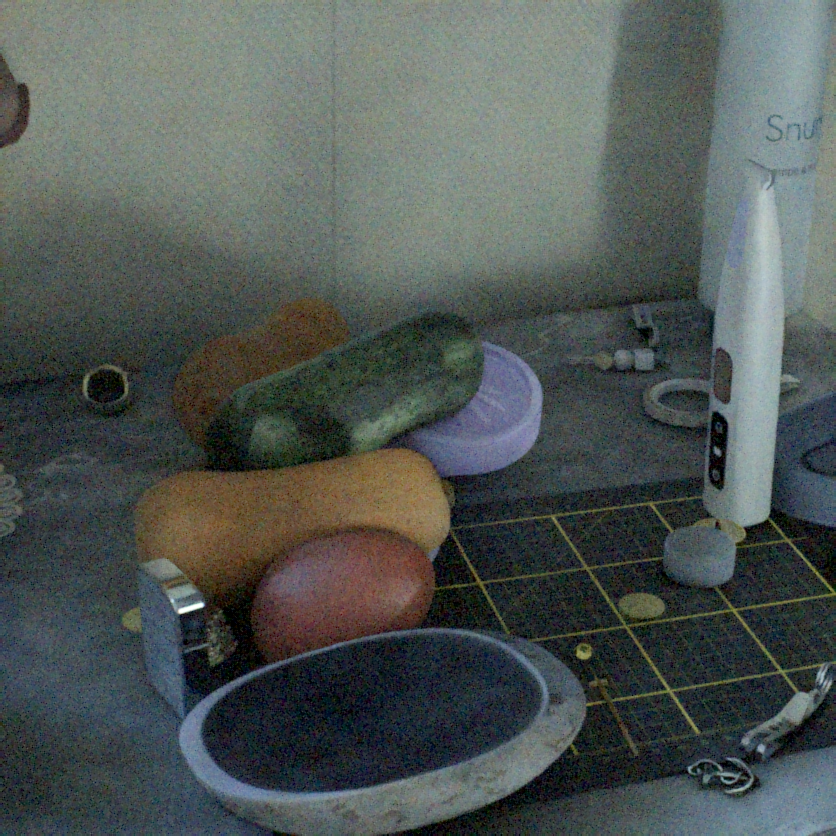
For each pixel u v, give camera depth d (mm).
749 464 797
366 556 652
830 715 684
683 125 1049
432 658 647
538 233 1039
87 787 614
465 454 817
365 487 700
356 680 634
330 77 938
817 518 821
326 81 938
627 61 1013
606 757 650
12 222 895
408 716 624
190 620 633
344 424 758
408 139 975
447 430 824
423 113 972
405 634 652
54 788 612
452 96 975
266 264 972
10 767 621
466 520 806
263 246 966
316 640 648
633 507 828
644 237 1073
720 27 945
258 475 700
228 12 896
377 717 622
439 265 1020
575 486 850
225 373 821
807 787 646
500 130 998
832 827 625
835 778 652
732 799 637
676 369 983
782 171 955
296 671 628
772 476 812
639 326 1022
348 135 958
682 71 1032
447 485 728
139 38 882
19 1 845
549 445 888
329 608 646
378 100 957
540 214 1034
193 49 897
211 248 953
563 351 996
